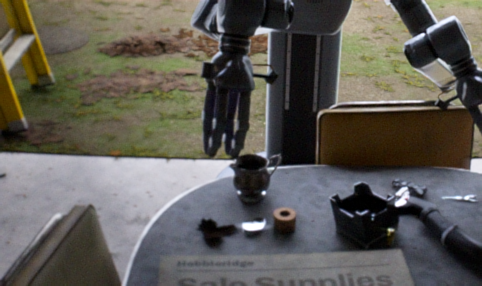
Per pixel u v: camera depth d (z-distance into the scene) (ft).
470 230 4.603
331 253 4.092
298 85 7.587
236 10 4.190
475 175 5.298
